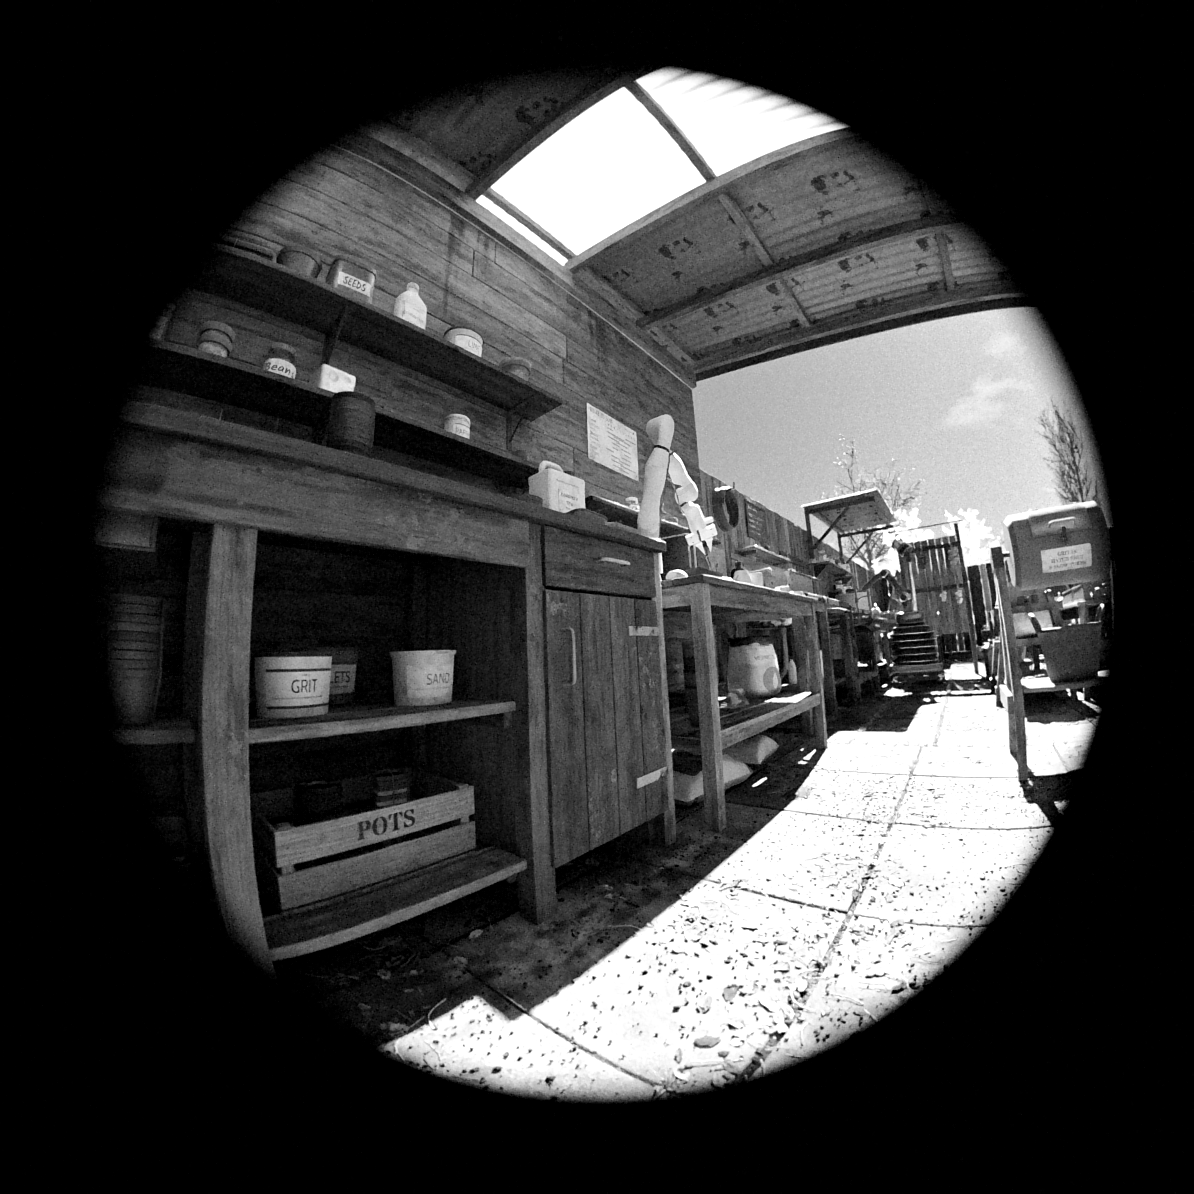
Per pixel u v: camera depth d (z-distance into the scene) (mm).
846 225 1863
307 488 657
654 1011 614
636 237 1974
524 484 1773
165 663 902
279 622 1114
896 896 849
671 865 1130
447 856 879
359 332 1290
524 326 1969
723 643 3087
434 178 1614
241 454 589
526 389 1675
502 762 1050
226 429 563
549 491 1274
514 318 1927
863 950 696
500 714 974
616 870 1117
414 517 791
